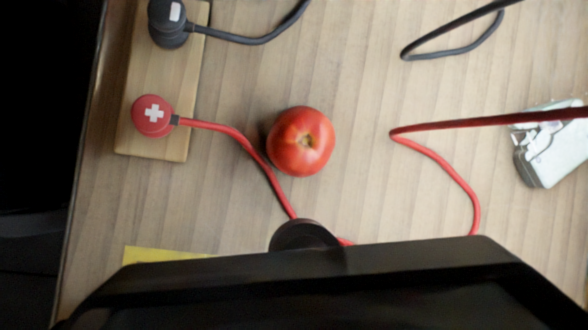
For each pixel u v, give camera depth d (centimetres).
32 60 109.9
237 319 9.0
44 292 127.2
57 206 117.7
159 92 44.8
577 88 55.1
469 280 9.8
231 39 43.6
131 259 45.3
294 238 20.0
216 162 47.2
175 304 10.1
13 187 103.4
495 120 30.6
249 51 48.0
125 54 45.7
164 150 44.8
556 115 26.6
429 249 11.3
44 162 108.1
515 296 9.8
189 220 46.6
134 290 10.4
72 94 129.4
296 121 43.2
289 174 44.7
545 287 9.8
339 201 49.5
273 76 48.4
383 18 50.8
